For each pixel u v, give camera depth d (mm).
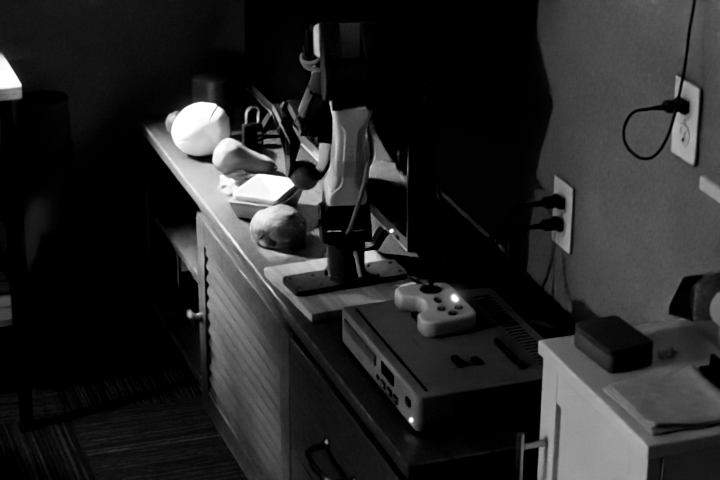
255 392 3336
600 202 2968
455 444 2663
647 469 2215
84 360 4201
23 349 3819
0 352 4121
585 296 3063
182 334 3974
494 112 3328
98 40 4070
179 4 4101
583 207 3029
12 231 3720
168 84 4160
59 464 3758
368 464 2745
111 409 3983
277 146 3827
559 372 2410
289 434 3130
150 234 4088
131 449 3820
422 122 3079
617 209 2914
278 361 3159
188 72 4165
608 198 2939
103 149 4164
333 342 2973
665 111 2642
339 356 2926
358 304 3070
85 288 4268
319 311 3043
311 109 3250
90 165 4167
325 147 3314
